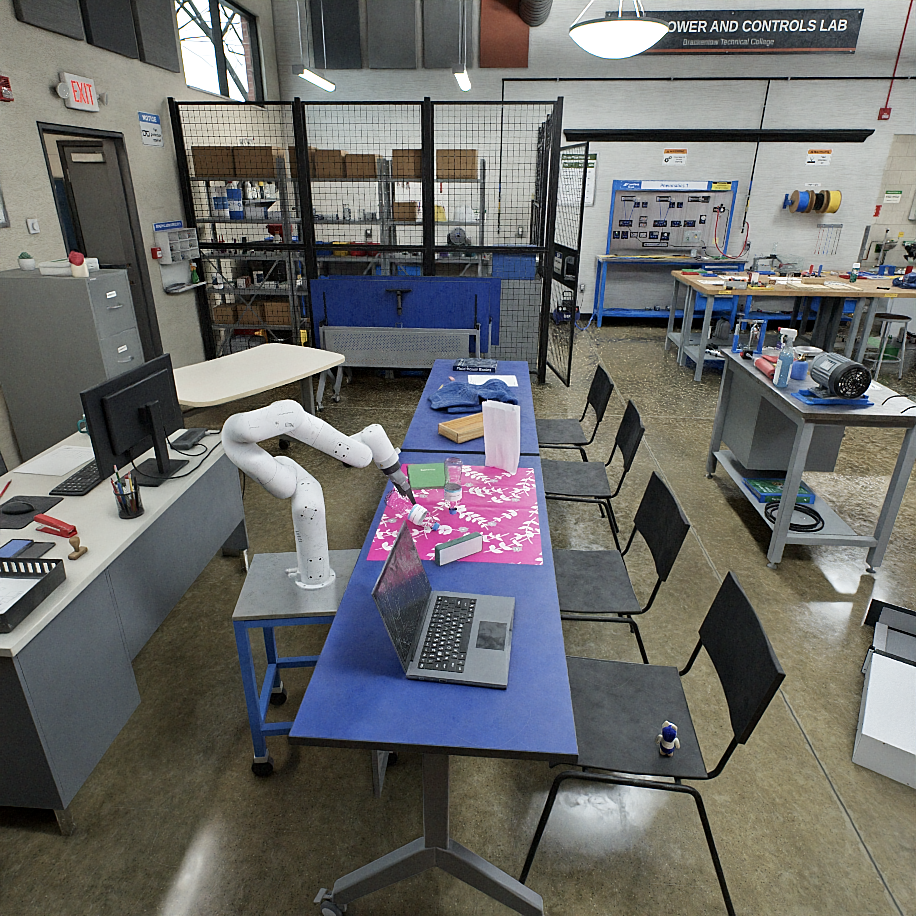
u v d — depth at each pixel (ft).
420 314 17.586
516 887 5.200
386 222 18.840
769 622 9.310
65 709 5.985
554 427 12.604
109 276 11.903
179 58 18.629
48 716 5.756
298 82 26.698
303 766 6.971
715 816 6.449
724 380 12.990
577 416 17.487
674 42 25.104
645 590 10.025
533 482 7.966
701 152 26.643
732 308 27.131
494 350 20.125
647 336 26.697
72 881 5.814
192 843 6.154
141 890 5.744
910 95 25.306
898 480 9.814
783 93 25.592
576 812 6.481
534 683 4.771
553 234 18.510
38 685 5.614
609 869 5.944
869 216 27.144
